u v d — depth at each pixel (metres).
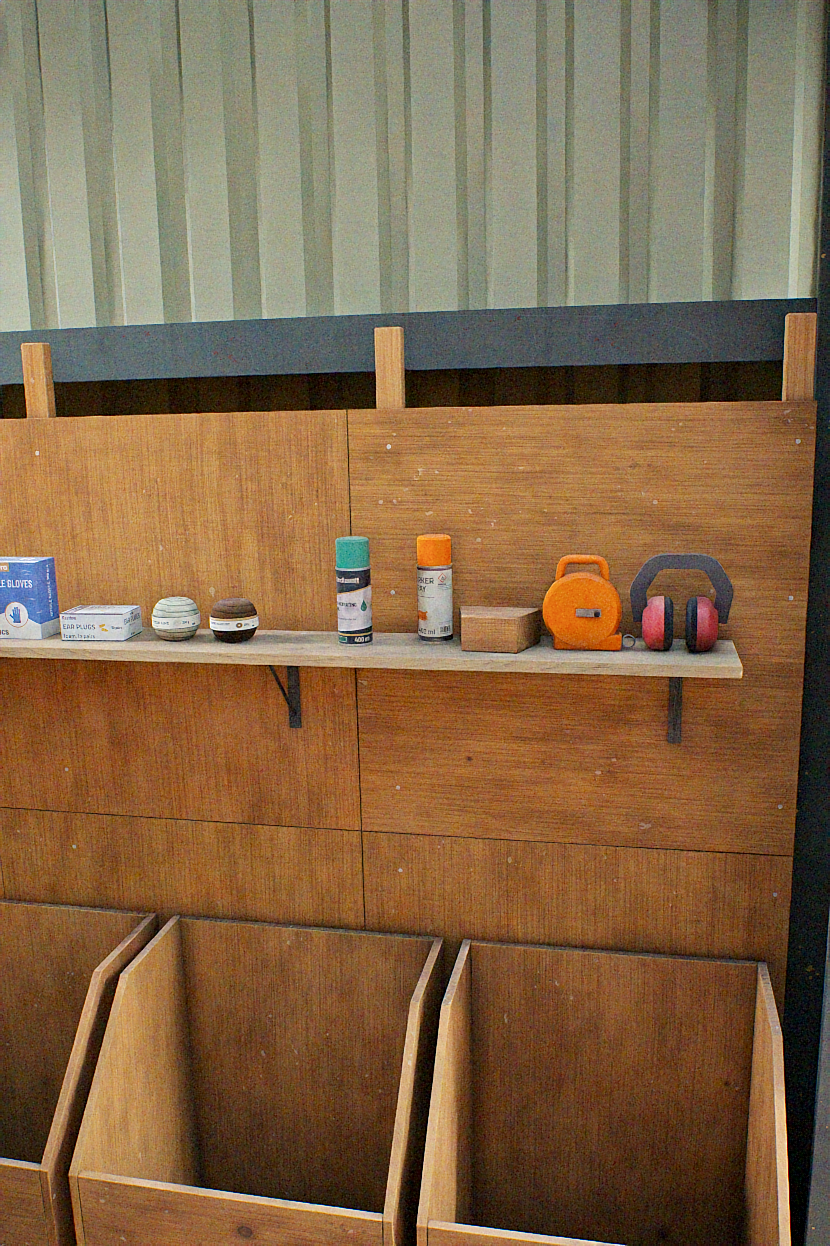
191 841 2.228
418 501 1.981
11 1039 2.408
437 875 2.128
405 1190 1.815
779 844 1.972
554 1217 2.209
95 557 2.141
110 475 2.098
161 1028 2.171
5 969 2.370
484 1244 1.692
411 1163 1.862
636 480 1.892
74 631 2.021
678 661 1.762
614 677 1.972
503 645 1.844
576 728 2.007
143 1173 2.095
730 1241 2.136
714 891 2.016
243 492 2.048
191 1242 1.814
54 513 2.140
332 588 2.050
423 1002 1.943
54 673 2.215
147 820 2.240
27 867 2.328
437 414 1.941
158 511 2.092
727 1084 2.067
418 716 2.067
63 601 2.176
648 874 2.036
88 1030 1.988
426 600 1.918
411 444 1.962
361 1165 2.281
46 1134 2.444
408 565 2.010
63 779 2.263
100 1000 2.033
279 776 2.155
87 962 2.319
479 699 2.035
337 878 2.175
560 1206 2.200
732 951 2.033
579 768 2.022
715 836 1.994
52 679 2.219
